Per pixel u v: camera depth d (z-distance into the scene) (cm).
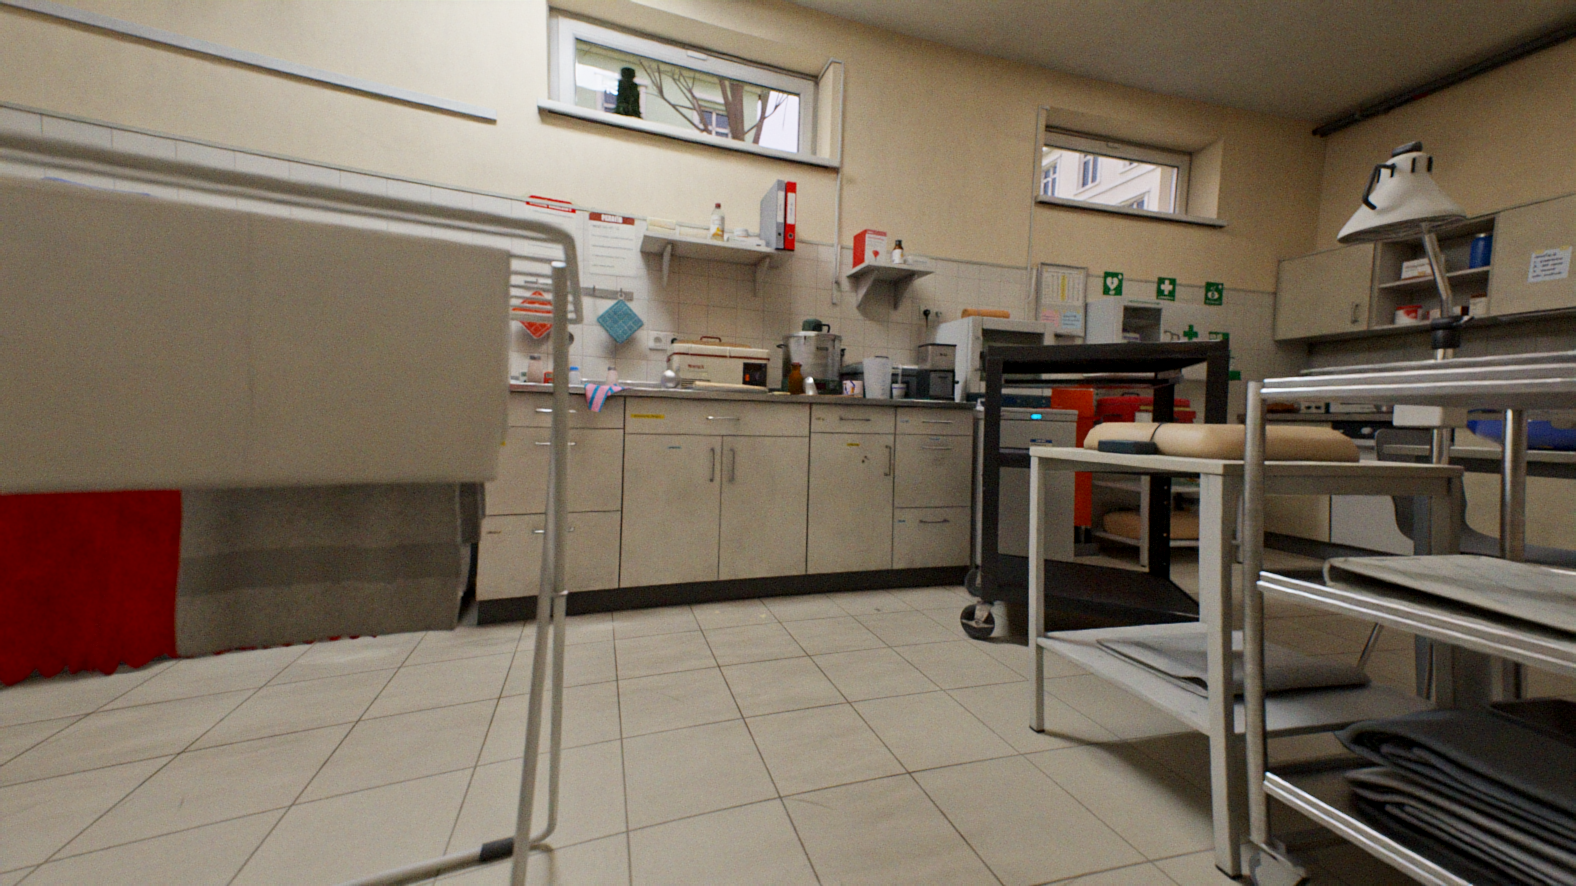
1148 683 124.3
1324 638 229.7
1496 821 87.1
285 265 56.5
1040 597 146.2
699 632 201.3
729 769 126.2
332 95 238.3
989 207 339.3
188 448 54.6
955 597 251.0
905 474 256.8
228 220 55.3
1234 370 403.2
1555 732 101.7
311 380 57.1
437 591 67.4
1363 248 372.9
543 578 79.4
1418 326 357.7
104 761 135.8
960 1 296.2
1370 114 396.9
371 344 58.1
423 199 247.6
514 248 258.4
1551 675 212.8
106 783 128.3
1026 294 348.3
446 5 250.1
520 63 258.7
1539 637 78.9
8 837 115.4
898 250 296.9
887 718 148.8
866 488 250.7
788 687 163.0
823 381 261.1
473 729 141.5
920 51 322.2
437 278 60.0
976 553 269.9
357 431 57.7
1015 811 117.8
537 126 261.0
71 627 83.9
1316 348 418.7
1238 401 404.9
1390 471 118.0
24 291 51.5
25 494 81.5
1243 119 398.5
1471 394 80.6
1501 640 77.5
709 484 227.9
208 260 54.9
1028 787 125.3
